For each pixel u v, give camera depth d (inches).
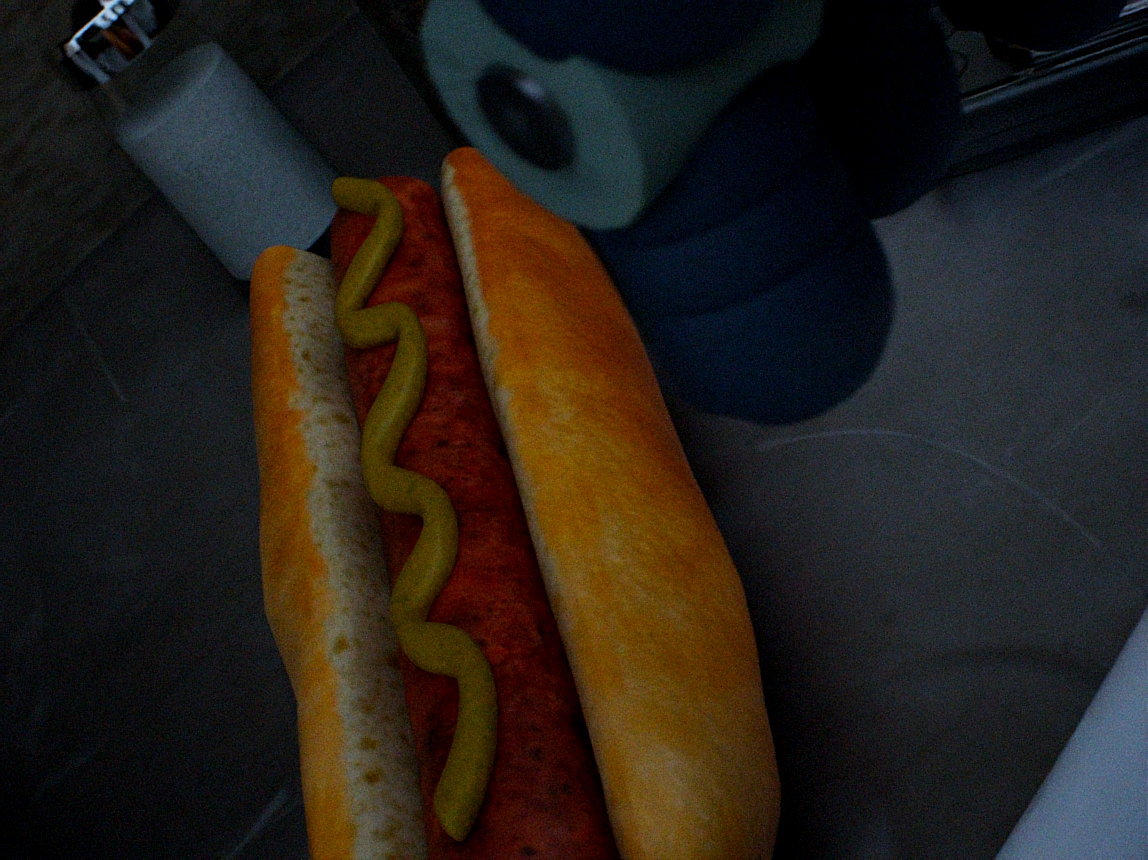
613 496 6.87
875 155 2.66
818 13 2.16
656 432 7.57
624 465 7.10
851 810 6.86
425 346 7.88
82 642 11.26
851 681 7.35
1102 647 6.68
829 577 7.86
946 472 7.88
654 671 6.03
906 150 2.67
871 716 7.15
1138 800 4.31
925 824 6.60
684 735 5.76
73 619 11.55
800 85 2.18
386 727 6.59
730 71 2.05
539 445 7.05
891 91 2.60
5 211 15.55
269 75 16.41
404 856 6.04
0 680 11.58
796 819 7.00
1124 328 7.82
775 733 7.39
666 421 7.91
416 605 6.58
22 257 15.90
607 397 7.53
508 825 5.65
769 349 2.28
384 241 8.59
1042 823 4.28
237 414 12.15
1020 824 4.34
